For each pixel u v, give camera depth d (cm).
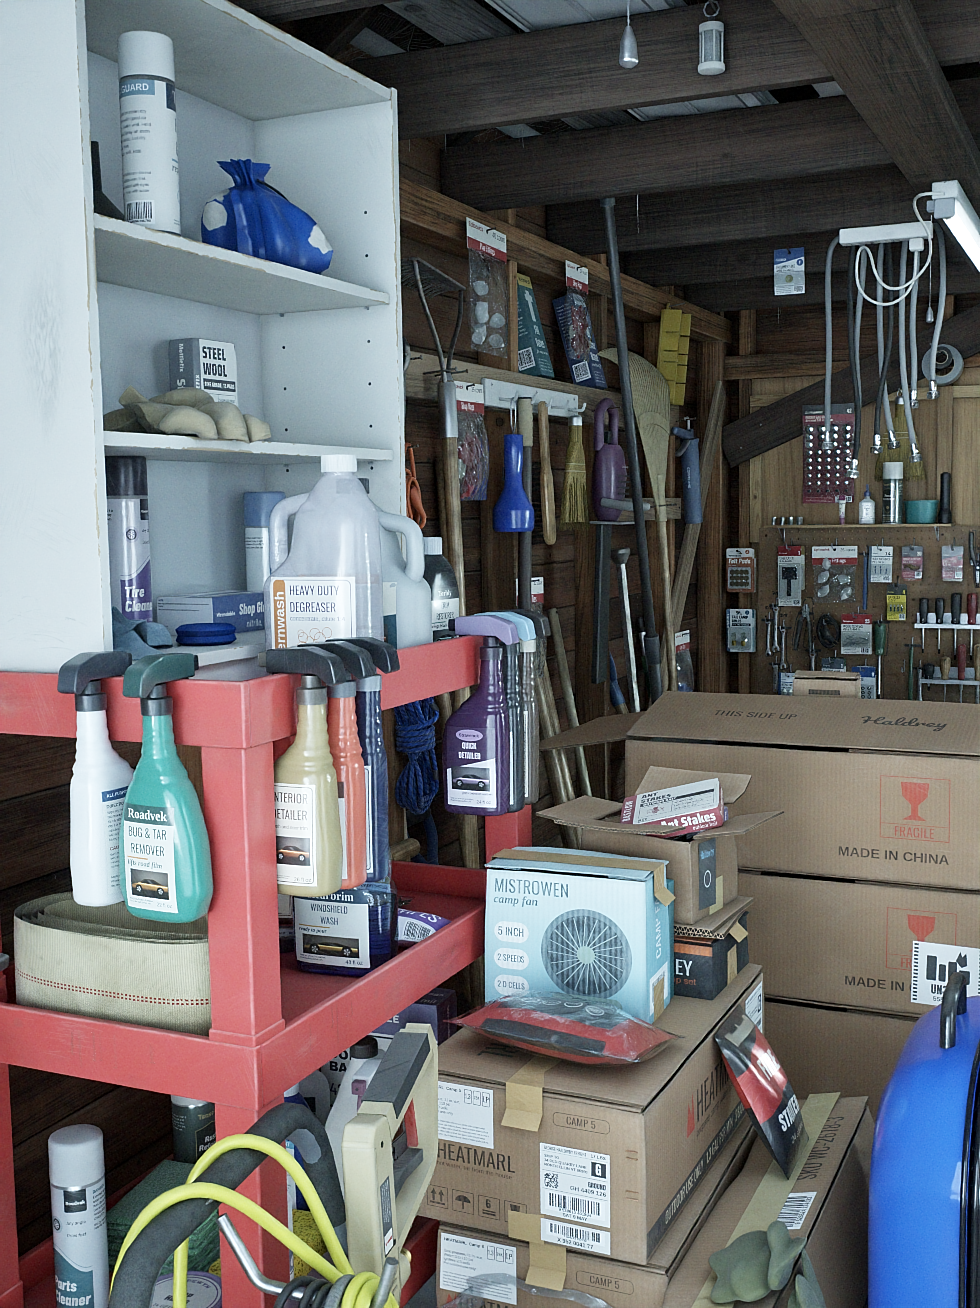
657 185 290.0
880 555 469.2
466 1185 176.9
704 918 204.1
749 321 486.8
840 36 185.8
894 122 228.1
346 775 157.9
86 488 154.1
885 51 192.2
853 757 247.1
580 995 192.1
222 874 149.7
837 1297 177.4
